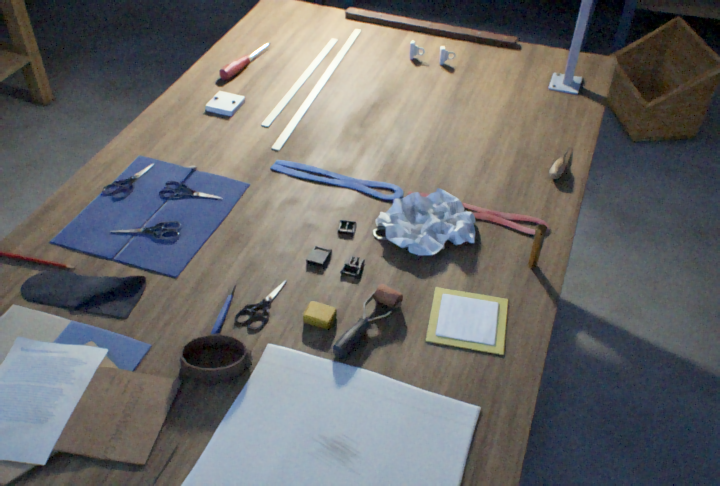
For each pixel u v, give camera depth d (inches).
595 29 153.40
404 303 53.07
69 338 50.00
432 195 60.65
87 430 44.63
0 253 55.53
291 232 58.34
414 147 67.14
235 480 42.79
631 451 81.98
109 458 43.61
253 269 55.23
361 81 75.24
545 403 86.05
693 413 85.85
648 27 154.10
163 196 60.88
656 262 103.70
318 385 47.63
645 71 134.06
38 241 56.91
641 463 80.98
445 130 69.22
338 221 59.44
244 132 68.17
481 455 44.36
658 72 134.79
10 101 128.61
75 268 54.68
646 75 134.71
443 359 49.47
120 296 52.84
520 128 69.70
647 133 123.77
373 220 59.63
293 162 64.73
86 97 130.42
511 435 45.41
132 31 148.04
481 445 44.84
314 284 54.24
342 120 70.04
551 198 62.20
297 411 46.19
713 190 115.62
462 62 78.45
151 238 57.34
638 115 122.60
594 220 109.92
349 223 59.11
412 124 69.83
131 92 132.12
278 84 74.39
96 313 51.78
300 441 44.65
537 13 158.34
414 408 46.54
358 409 46.40
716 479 80.06
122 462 43.57
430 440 44.93
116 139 66.75
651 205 112.72
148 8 155.30
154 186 61.99
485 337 50.74
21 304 52.28
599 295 98.81
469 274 55.39
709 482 79.77
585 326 94.77
